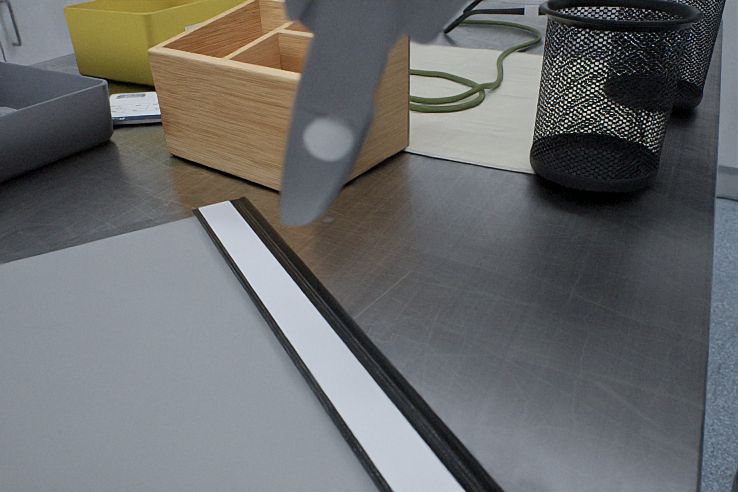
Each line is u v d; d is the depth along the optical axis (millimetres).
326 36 112
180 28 583
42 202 372
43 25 1904
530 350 246
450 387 229
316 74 116
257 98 351
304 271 290
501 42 729
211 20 424
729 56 2068
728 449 1302
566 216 344
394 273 297
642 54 320
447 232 331
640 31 312
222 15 430
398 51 387
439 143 443
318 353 239
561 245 317
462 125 475
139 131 479
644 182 363
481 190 375
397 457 195
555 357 242
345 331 251
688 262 301
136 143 456
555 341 251
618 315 265
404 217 347
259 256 303
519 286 285
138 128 485
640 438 206
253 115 360
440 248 316
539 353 244
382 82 383
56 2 1925
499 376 233
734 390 1454
